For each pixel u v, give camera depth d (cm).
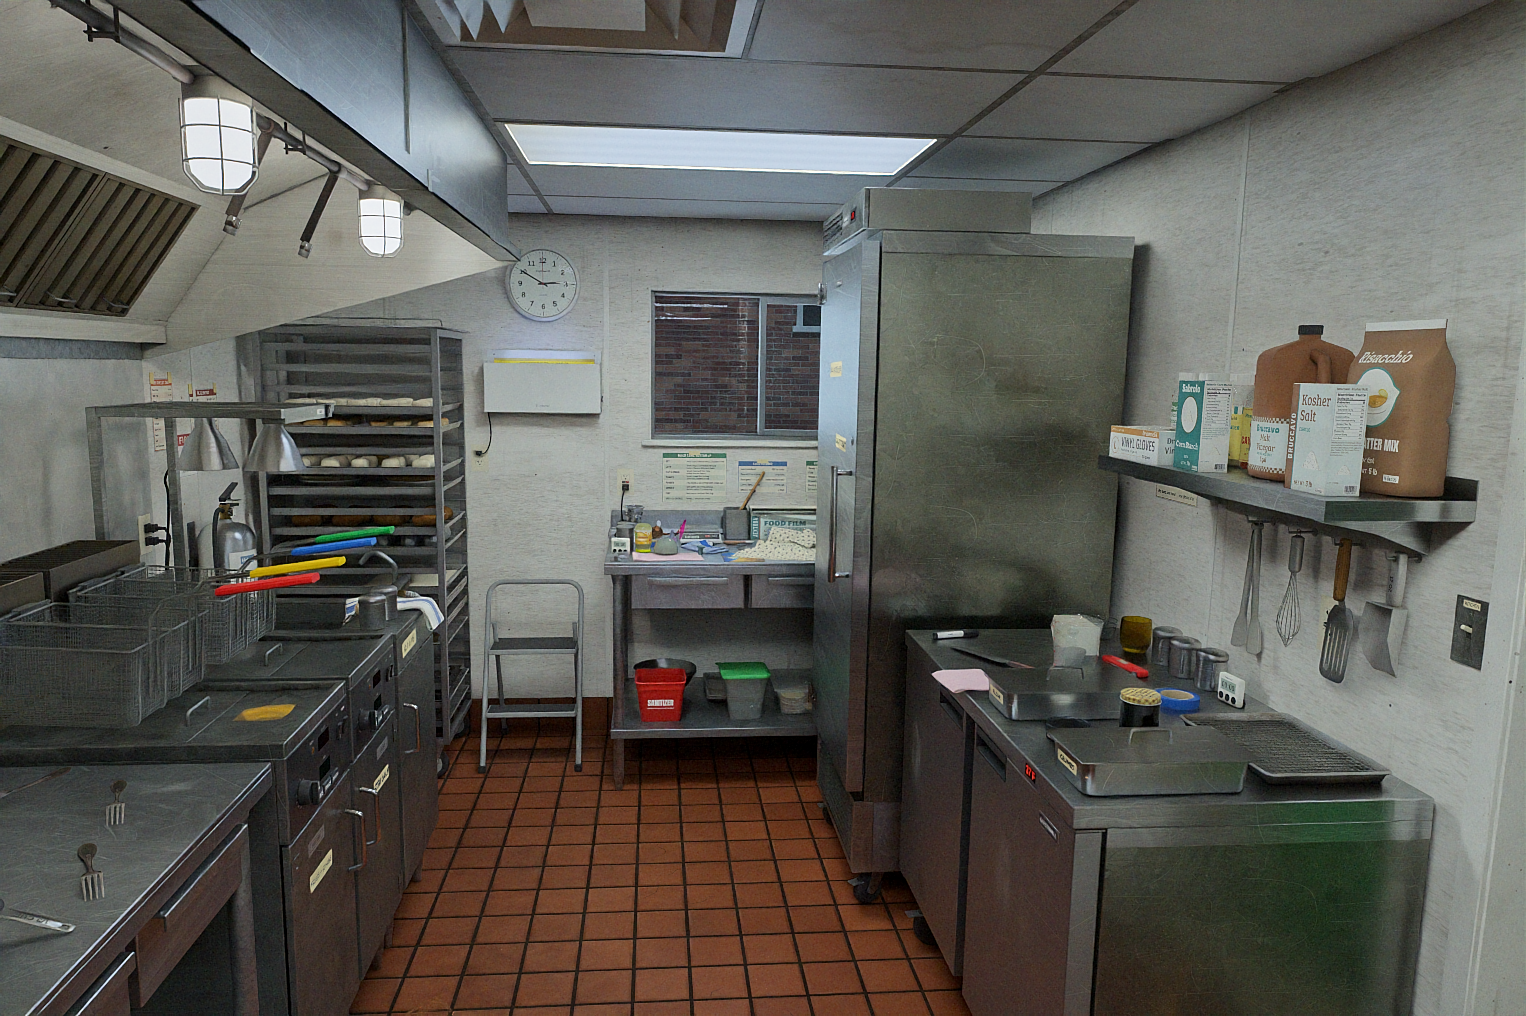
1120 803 177.8
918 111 252.0
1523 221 166.3
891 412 293.2
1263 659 237.1
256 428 383.8
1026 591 304.7
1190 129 265.4
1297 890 182.4
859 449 294.3
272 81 116.2
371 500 447.1
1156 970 182.3
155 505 321.0
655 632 467.0
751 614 469.8
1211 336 259.3
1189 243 270.1
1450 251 181.5
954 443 296.1
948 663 260.9
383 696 263.5
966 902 246.8
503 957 289.1
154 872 146.9
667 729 399.6
